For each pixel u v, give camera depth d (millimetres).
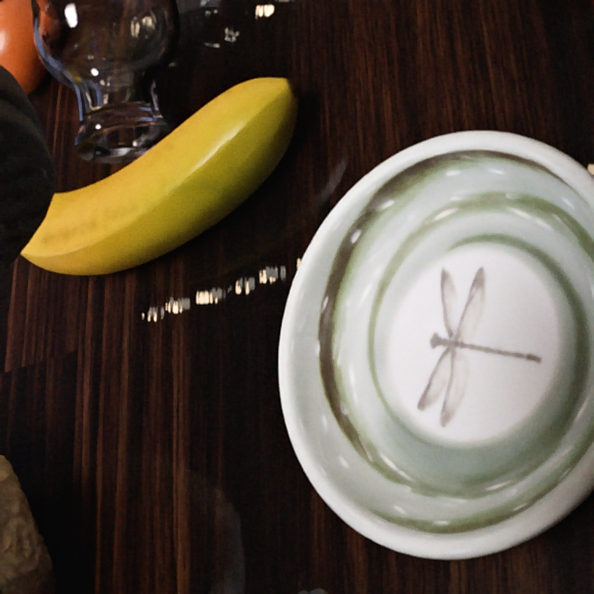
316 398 199
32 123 73
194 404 258
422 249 195
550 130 187
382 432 192
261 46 272
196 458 253
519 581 170
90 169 338
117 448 284
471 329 182
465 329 183
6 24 363
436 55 216
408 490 180
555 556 165
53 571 299
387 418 193
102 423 293
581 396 158
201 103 290
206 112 241
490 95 201
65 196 291
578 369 161
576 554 162
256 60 272
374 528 172
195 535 246
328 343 204
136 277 296
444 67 213
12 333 360
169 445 263
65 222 280
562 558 164
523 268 175
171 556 252
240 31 282
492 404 174
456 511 169
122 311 298
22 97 72
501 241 180
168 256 285
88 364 308
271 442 231
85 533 288
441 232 192
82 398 306
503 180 176
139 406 279
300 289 203
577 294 164
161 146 252
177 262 280
